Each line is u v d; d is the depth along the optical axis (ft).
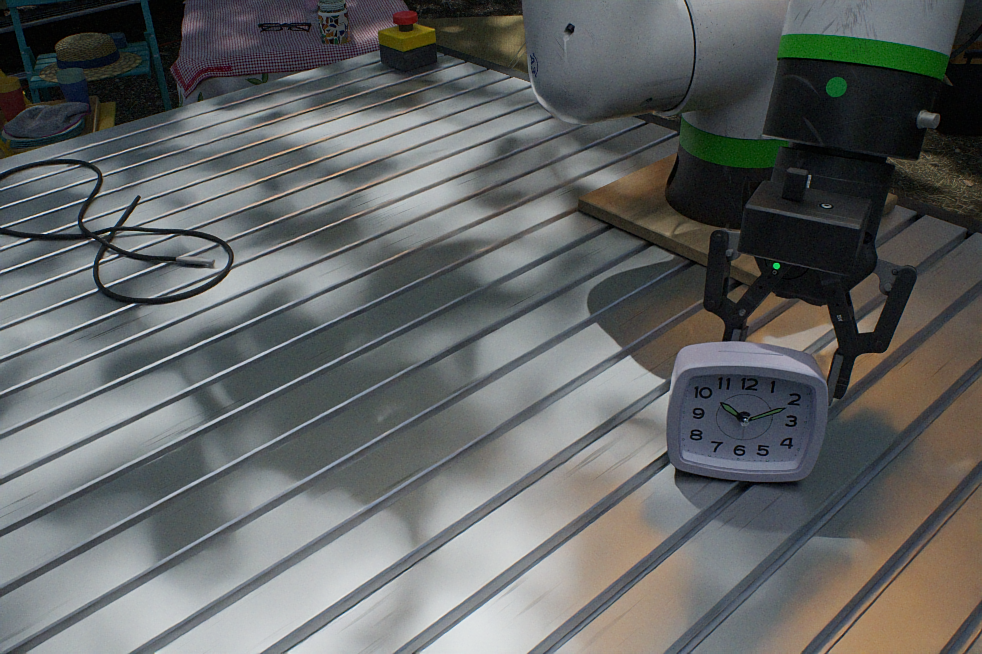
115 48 9.381
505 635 1.761
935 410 2.328
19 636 1.802
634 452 2.184
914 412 2.266
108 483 2.164
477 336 2.647
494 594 1.893
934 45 1.725
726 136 2.859
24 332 2.733
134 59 9.540
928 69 1.739
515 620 1.790
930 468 2.098
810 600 1.801
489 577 1.882
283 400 2.407
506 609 1.813
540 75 2.601
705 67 2.587
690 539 1.947
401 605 1.831
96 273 2.988
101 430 2.337
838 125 1.768
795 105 1.822
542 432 2.258
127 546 1.993
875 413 2.268
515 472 2.142
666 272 2.880
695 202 3.027
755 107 2.774
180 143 3.953
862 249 1.903
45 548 1.997
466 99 4.271
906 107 1.753
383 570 1.909
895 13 1.693
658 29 2.518
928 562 1.868
